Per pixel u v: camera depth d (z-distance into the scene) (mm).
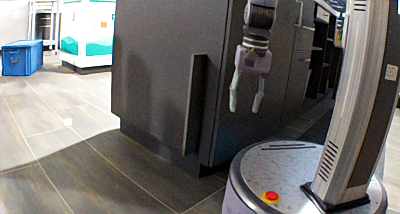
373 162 514
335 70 2657
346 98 502
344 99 509
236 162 752
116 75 1333
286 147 871
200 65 922
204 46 930
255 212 560
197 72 919
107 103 1859
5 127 1236
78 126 1428
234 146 1097
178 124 1079
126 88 1287
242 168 719
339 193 520
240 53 614
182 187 1024
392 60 436
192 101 941
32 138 1192
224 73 897
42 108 1599
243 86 1018
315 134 1683
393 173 1174
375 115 468
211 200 960
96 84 2302
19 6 3288
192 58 889
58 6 3400
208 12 894
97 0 2434
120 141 1334
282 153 825
